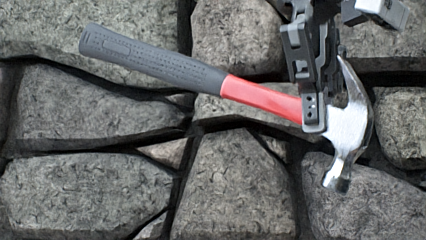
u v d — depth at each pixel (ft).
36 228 5.144
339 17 4.725
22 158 5.364
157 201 5.004
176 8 5.078
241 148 4.850
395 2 3.156
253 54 4.874
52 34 5.236
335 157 3.178
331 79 3.282
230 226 4.842
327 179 3.155
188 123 5.163
